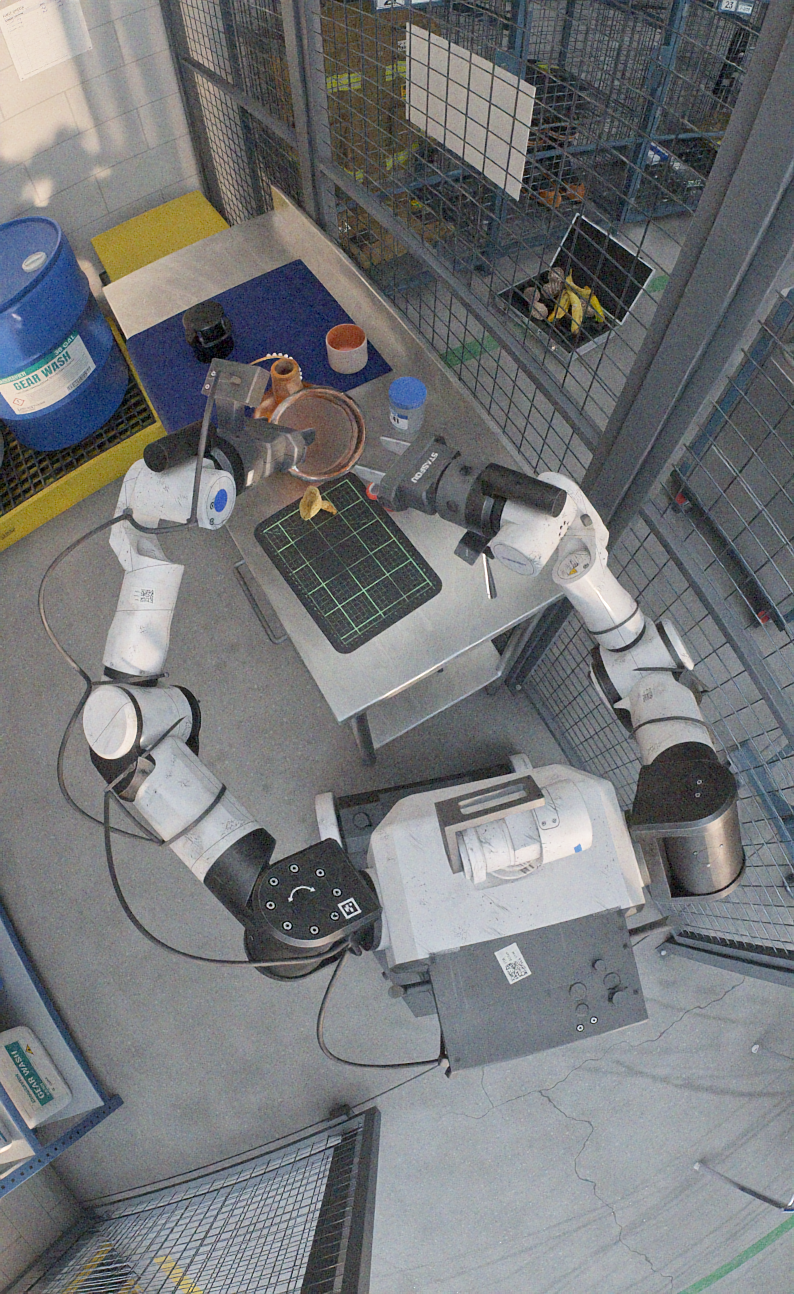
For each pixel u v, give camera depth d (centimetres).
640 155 214.4
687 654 87.5
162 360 138.6
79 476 218.4
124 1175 167.7
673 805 68.1
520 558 79.8
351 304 142.5
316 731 208.4
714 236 52.6
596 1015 59.9
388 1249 161.9
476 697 211.0
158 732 73.9
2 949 177.6
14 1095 137.7
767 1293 144.3
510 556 80.9
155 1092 177.4
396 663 120.5
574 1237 161.5
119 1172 168.0
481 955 63.2
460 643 121.4
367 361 137.3
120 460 224.4
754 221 46.8
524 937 63.7
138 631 73.8
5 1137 116.7
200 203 197.5
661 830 66.9
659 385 75.7
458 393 126.2
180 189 203.0
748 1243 154.5
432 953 63.5
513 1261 159.4
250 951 71.9
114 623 74.7
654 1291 151.1
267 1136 174.3
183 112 170.5
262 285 144.3
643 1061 179.8
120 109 156.0
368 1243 92.8
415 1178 170.3
